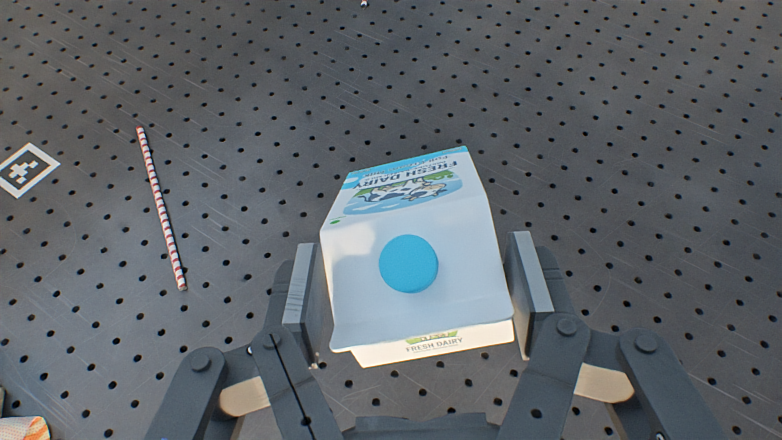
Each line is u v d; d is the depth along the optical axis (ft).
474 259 0.567
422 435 0.387
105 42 1.964
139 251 1.492
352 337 0.551
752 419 1.218
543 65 1.843
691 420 0.376
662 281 1.404
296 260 0.547
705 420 0.375
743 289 1.386
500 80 1.810
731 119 1.693
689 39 1.894
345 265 0.592
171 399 0.425
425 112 1.741
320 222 1.527
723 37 1.896
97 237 1.519
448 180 0.662
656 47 1.877
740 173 1.581
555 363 0.421
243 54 1.911
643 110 1.722
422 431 0.390
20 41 1.979
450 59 1.871
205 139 1.703
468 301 0.560
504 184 1.582
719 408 1.232
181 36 1.971
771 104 1.722
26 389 1.295
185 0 2.084
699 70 1.812
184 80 1.848
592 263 1.437
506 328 0.615
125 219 1.549
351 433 0.395
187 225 1.533
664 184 1.567
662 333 1.330
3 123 1.762
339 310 0.586
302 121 1.734
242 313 1.386
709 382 1.290
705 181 1.569
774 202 1.525
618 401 0.454
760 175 1.576
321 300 0.568
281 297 0.526
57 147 1.701
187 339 1.352
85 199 1.591
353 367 1.304
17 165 1.665
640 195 1.549
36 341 1.359
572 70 1.834
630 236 1.478
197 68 1.878
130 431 1.238
